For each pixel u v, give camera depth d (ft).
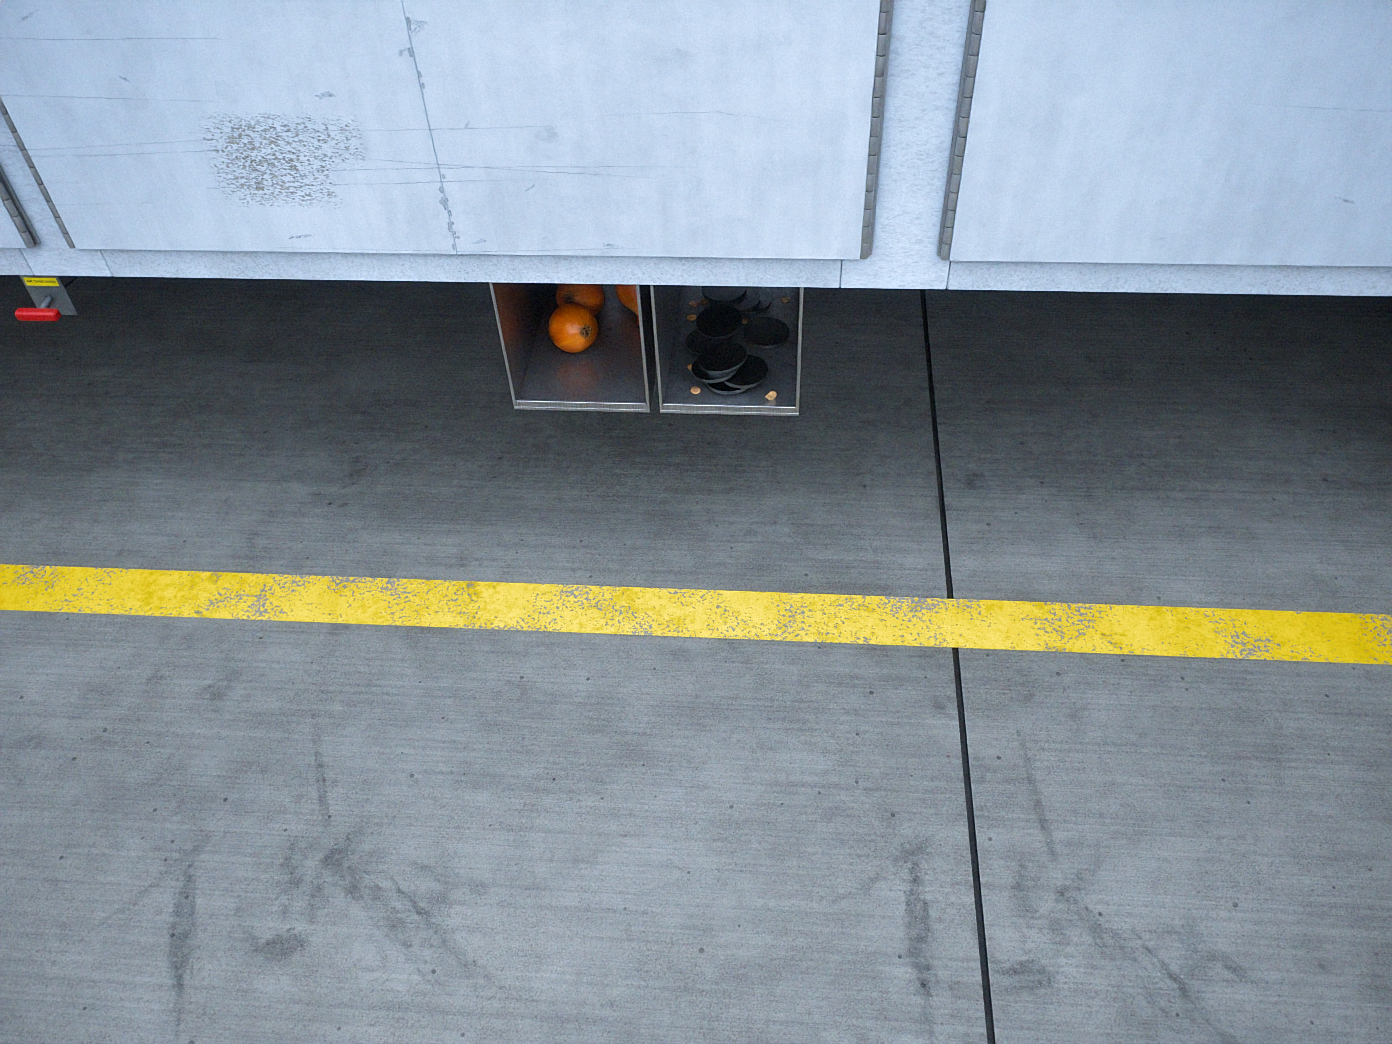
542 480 6.994
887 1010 4.785
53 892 5.278
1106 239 4.895
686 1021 4.784
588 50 4.465
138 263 5.435
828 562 6.465
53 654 6.219
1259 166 4.602
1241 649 5.958
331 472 7.109
